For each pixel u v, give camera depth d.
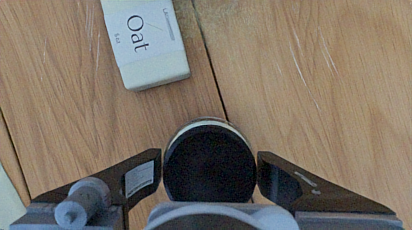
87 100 0.231
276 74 0.229
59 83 0.231
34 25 0.229
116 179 0.127
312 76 0.228
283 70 0.228
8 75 0.231
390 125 0.229
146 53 0.200
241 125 0.231
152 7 0.199
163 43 0.200
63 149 0.233
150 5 0.199
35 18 0.229
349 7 0.226
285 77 0.229
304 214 0.099
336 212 0.101
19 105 0.232
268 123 0.230
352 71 0.228
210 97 0.230
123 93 0.231
